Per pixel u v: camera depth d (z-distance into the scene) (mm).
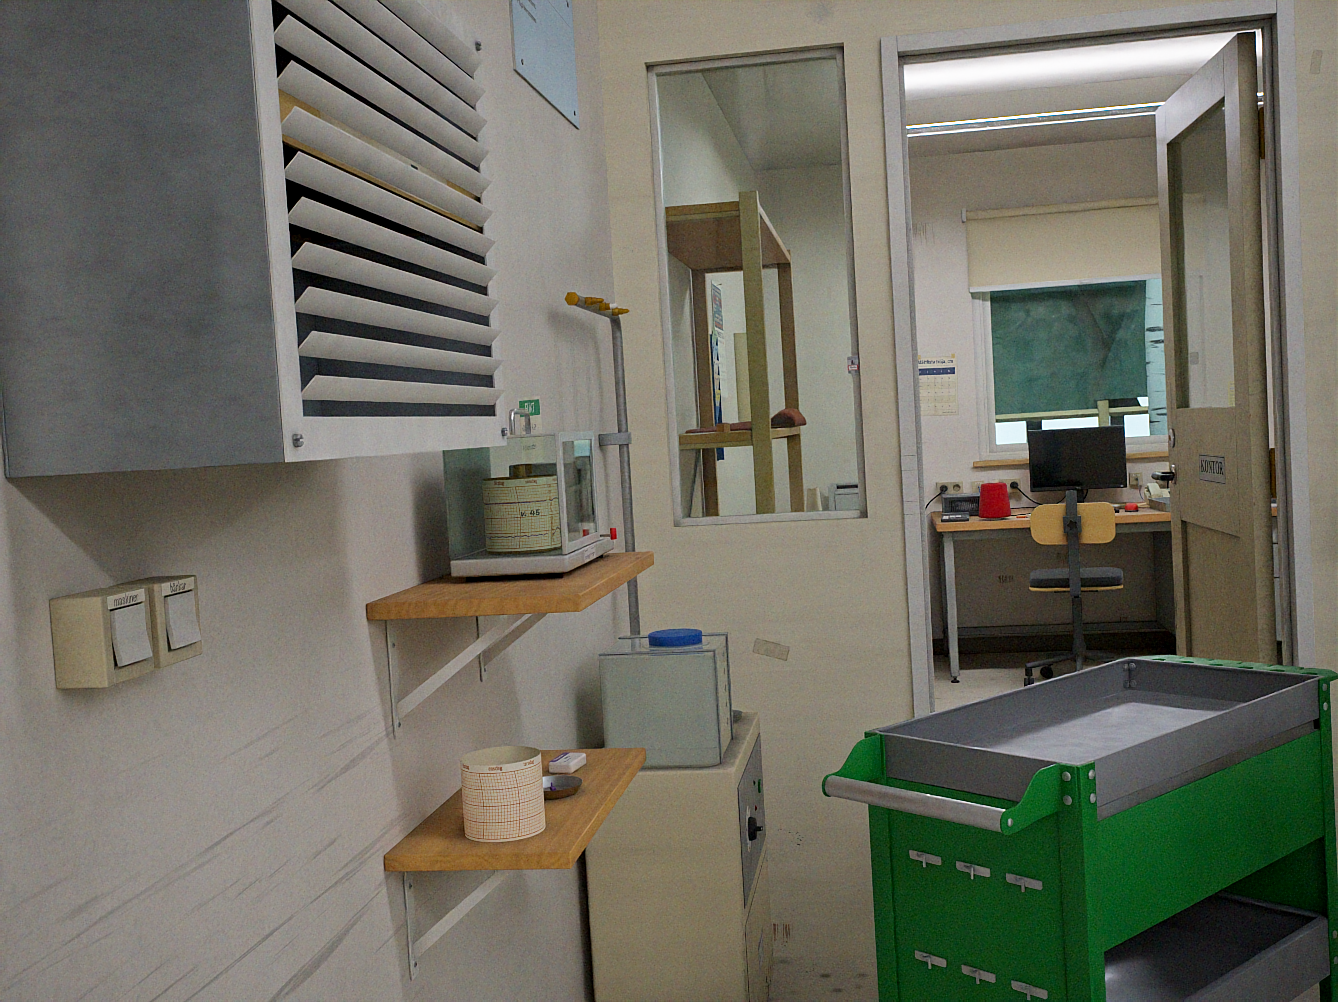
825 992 3002
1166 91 5105
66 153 931
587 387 2833
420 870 1593
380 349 1084
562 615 2520
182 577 1106
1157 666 2400
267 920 1307
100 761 1049
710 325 4945
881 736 1966
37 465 948
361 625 1570
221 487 1258
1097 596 6959
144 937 1097
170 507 1168
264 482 1345
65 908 997
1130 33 3011
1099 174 6835
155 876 1117
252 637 1304
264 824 1310
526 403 2337
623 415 2912
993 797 1836
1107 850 1776
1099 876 1757
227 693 1250
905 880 1960
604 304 2688
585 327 2844
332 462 1511
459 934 1857
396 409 1467
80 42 925
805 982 3061
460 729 1904
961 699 5958
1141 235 6806
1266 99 2980
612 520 3019
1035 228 6879
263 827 1307
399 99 1157
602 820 1741
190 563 1196
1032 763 1785
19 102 933
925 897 1935
